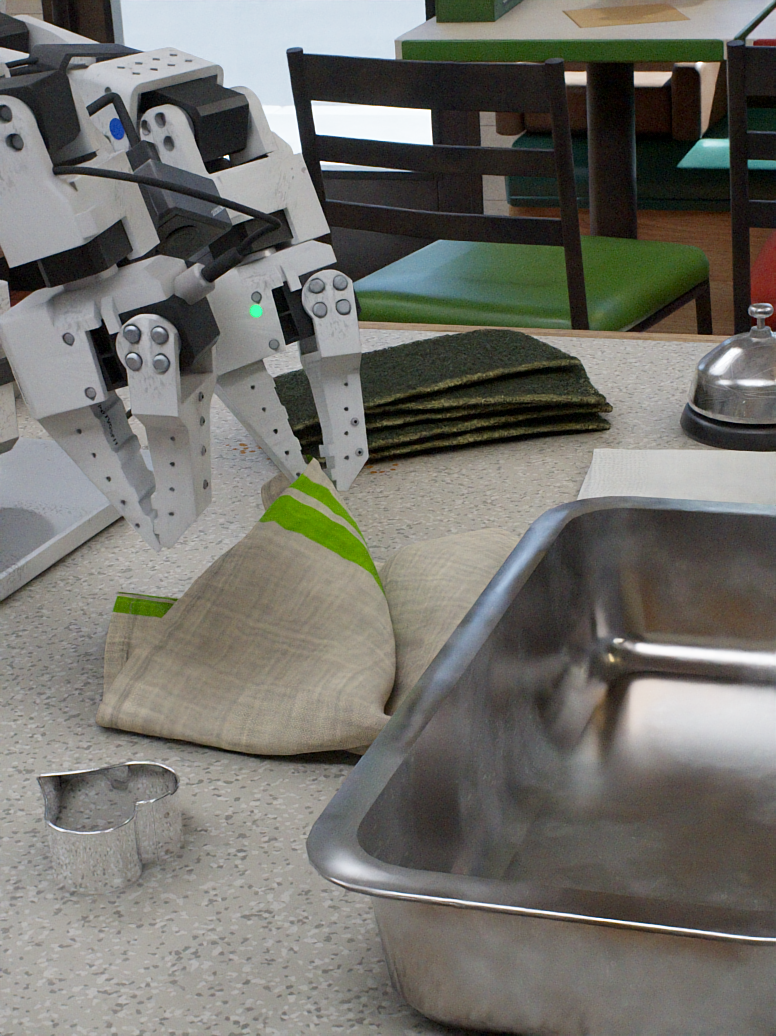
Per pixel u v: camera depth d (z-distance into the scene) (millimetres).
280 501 921
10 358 790
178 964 743
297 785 854
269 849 810
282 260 919
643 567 928
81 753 890
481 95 2748
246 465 1191
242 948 750
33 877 802
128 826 786
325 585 903
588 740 871
